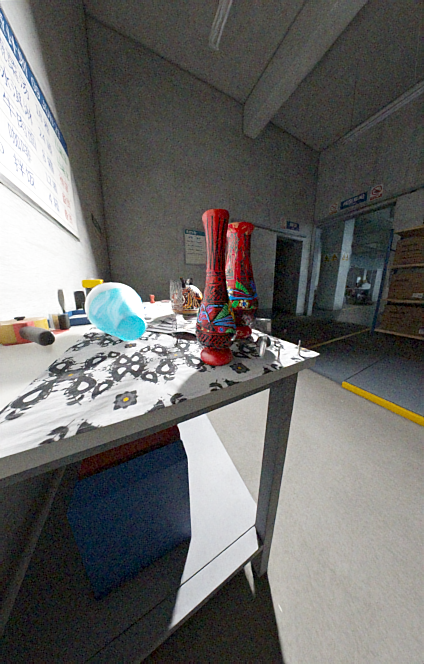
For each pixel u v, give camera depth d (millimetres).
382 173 2900
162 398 184
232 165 2929
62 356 296
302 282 4436
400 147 2654
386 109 1973
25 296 524
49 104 783
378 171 2946
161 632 294
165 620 306
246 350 321
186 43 2031
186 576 360
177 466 353
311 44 1745
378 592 418
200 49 2090
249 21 1845
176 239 2737
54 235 760
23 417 153
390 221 6577
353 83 2442
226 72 2341
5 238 456
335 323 3665
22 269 520
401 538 514
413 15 1752
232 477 567
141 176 2339
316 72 2323
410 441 854
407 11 1727
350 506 604
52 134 766
